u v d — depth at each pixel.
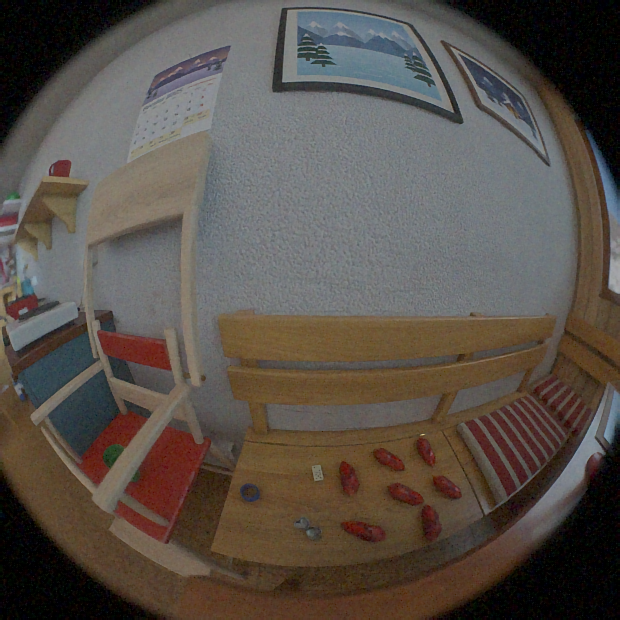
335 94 0.259
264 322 0.381
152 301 0.438
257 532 0.223
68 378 0.257
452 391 0.419
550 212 0.240
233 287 0.415
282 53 0.193
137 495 0.178
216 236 0.382
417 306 0.404
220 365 0.482
